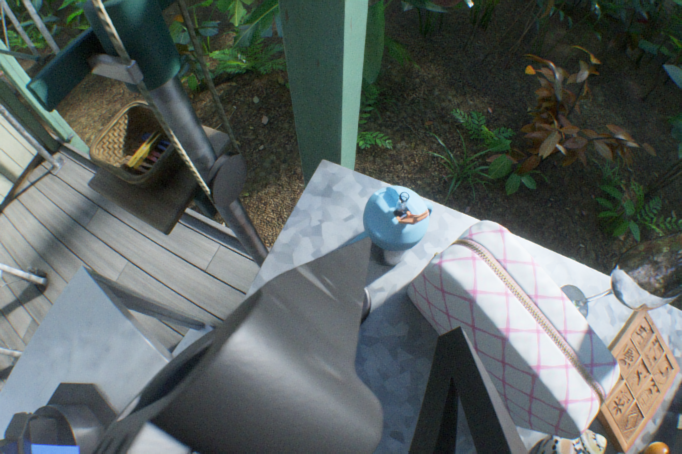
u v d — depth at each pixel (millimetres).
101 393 403
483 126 1747
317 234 455
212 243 1366
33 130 1402
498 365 271
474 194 1664
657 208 1576
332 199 483
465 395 84
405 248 355
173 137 274
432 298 324
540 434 321
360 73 462
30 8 1626
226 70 2084
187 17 224
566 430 219
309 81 419
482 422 74
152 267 1301
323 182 496
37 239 1332
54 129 1499
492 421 72
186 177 443
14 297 1166
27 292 1188
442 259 300
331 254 66
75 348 436
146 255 1326
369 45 1536
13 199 1449
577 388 223
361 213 472
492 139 1852
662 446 253
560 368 232
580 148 1555
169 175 426
